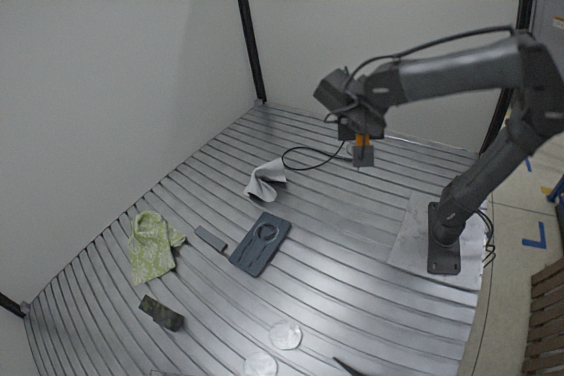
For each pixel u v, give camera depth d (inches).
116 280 15.86
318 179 25.80
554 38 51.40
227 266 18.03
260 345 12.55
